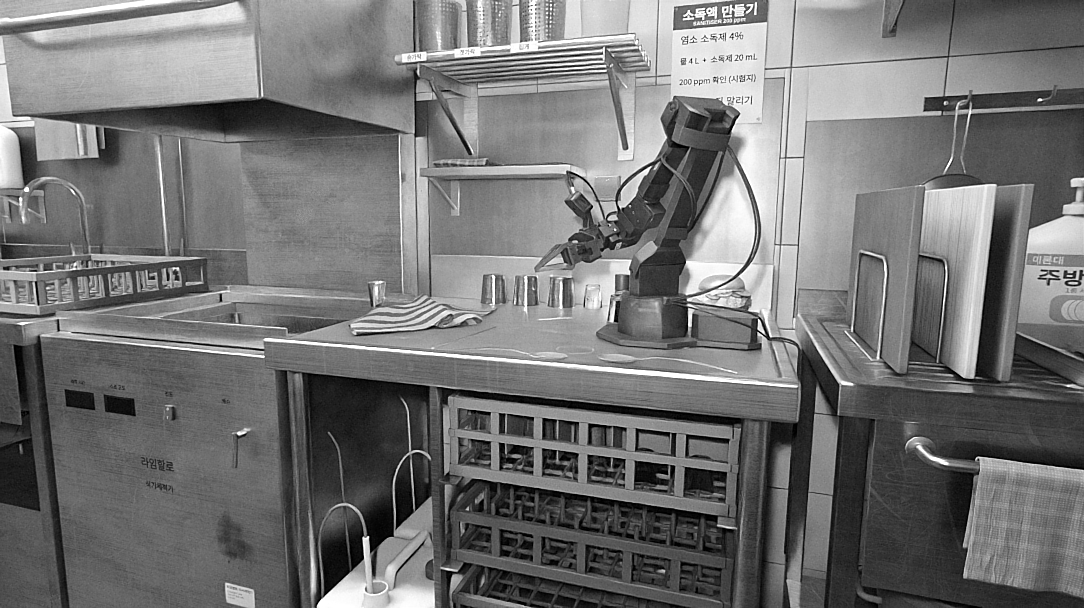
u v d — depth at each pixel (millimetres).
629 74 1513
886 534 881
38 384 1385
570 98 1573
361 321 1262
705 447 1080
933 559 866
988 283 934
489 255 1705
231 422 1214
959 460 788
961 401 823
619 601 1721
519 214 1661
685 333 1162
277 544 1218
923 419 840
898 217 960
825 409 1477
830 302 1426
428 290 1782
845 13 1351
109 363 1305
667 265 1169
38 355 1382
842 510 911
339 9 1291
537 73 1493
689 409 881
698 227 1515
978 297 876
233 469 1229
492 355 986
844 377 895
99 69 1196
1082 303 1108
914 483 860
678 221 1097
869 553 892
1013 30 1261
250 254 1869
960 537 851
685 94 1478
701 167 1030
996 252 912
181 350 1231
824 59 1376
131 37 1159
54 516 1434
